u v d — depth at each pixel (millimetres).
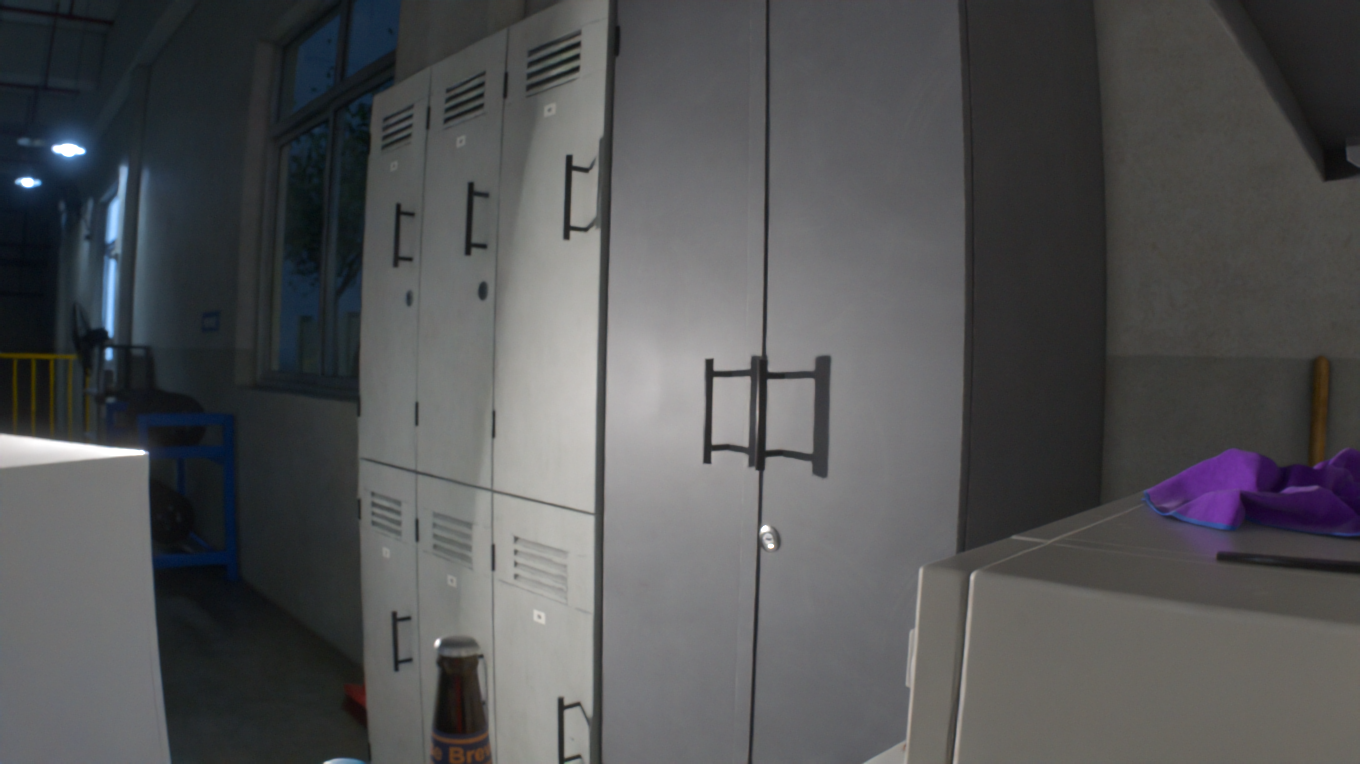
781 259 1116
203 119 5040
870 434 1017
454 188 1714
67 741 890
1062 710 400
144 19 6293
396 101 1926
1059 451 1118
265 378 4344
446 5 2457
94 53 8246
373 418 1969
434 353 1758
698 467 1218
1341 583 370
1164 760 359
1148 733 366
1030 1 1062
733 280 1175
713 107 1204
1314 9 355
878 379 1010
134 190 6681
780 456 1114
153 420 3933
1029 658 415
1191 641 355
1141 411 1199
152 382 5951
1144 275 1196
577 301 1417
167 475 5562
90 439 6016
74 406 10091
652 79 1295
